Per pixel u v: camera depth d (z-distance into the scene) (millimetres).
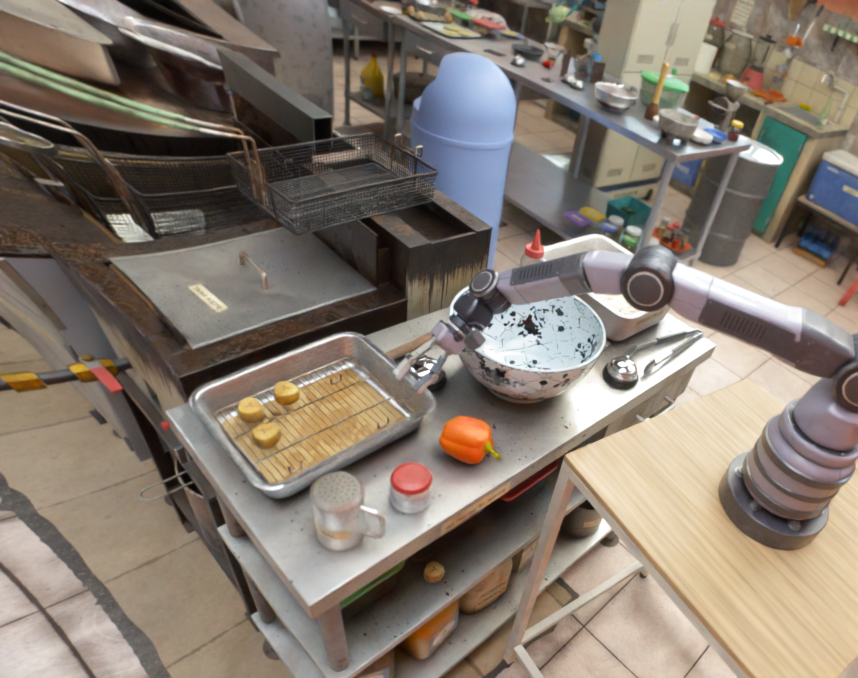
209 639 1479
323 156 1304
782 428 957
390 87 3667
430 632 1358
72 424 1839
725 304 846
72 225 1234
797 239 4710
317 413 991
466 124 2397
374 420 983
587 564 1970
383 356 1050
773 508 998
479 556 1261
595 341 1168
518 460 1039
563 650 1732
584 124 3621
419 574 1195
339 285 1235
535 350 1243
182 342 996
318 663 1013
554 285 910
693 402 1281
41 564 1542
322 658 1021
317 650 1029
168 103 1700
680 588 922
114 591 1514
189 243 1214
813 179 4113
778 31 4280
